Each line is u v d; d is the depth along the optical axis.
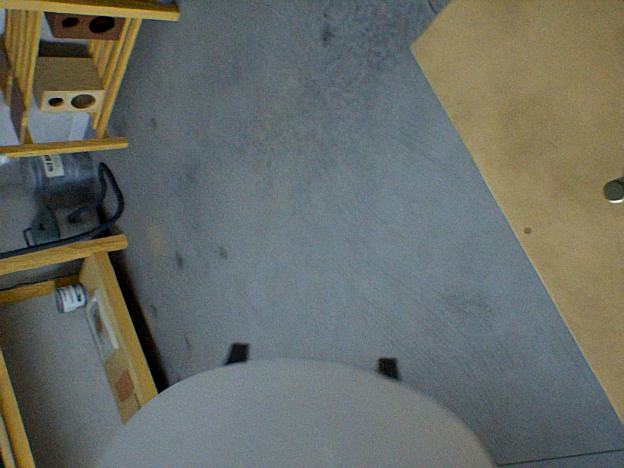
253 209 1.975
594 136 0.296
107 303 2.949
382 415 0.080
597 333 0.317
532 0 0.308
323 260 1.709
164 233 2.669
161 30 2.259
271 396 0.081
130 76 2.608
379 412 0.081
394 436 0.076
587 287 0.316
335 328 1.731
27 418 3.000
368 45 1.381
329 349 1.780
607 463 1.103
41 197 3.604
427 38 0.368
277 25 1.653
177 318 2.759
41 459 2.949
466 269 1.282
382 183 1.440
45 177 3.144
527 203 0.335
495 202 1.185
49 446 2.996
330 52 1.495
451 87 0.361
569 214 0.316
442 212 1.304
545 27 0.305
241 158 1.969
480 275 1.254
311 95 1.594
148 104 2.510
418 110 1.298
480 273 1.253
